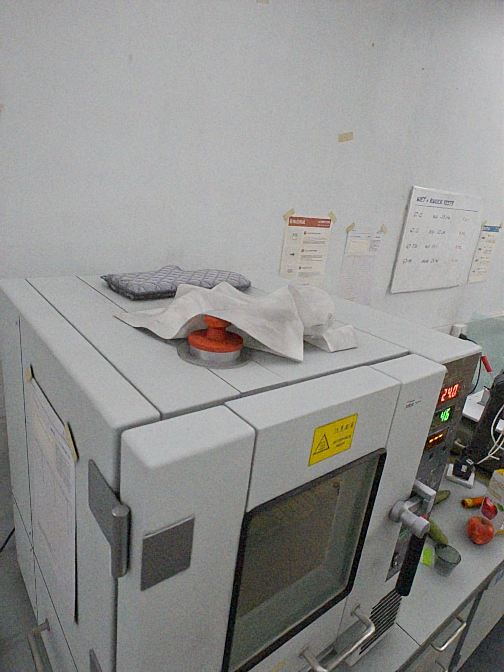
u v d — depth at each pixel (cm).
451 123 166.0
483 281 228.9
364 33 125.4
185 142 102.8
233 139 110.4
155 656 42.3
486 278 229.7
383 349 66.5
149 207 102.5
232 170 113.2
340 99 127.9
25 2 76.2
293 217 131.6
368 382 53.9
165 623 41.6
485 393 175.7
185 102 99.6
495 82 175.4
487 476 159.3
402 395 56.6
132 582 39.8
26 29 77.5
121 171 95.8
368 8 123.3
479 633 160.3
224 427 40.2
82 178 91.3
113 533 37.8
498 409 143.1
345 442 51.4
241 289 90.1
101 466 42.4
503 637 186.1
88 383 45.3
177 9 92.0
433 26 142.3
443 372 62.2
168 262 110.4
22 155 83.4
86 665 57.5
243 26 102.2
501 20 164.2
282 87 114.3
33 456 68.8
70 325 61.1
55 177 88.1
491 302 245.5
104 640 49.0
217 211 114.4
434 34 143.8
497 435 164.5
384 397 53.8
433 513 136.7
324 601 64.6
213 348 53.0
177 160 103.0
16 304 67.3
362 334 72.6
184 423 40.1
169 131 99.5
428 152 163.0
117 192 96.8
